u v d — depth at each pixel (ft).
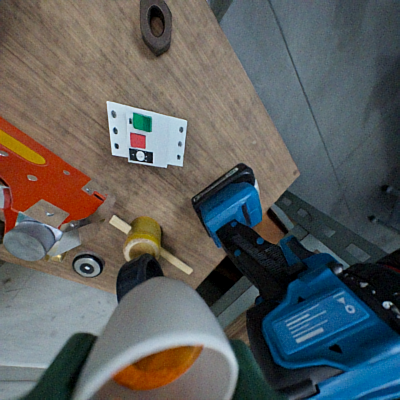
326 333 0.285
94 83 0.571
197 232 1.026
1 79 0.523
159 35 0.541
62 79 0.550
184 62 0.589
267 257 0.485
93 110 0.610
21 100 0.558
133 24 0.517
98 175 0.733
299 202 1.009
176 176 0.807
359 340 0.262
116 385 0.215
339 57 3.398
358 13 3.080
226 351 0.165
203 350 0.250
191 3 0.517
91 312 1.012
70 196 0.574
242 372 0.192
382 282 0.297
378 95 3.984
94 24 0.501
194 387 0.239
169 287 0.205
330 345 0.276
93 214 0.596
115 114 0.529
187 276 1.238
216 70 0.619
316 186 5.125
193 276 1.252
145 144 0.520
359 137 4.499
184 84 0.622
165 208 0.890
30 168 0.523
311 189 5.150
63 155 0.666
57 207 0.500
